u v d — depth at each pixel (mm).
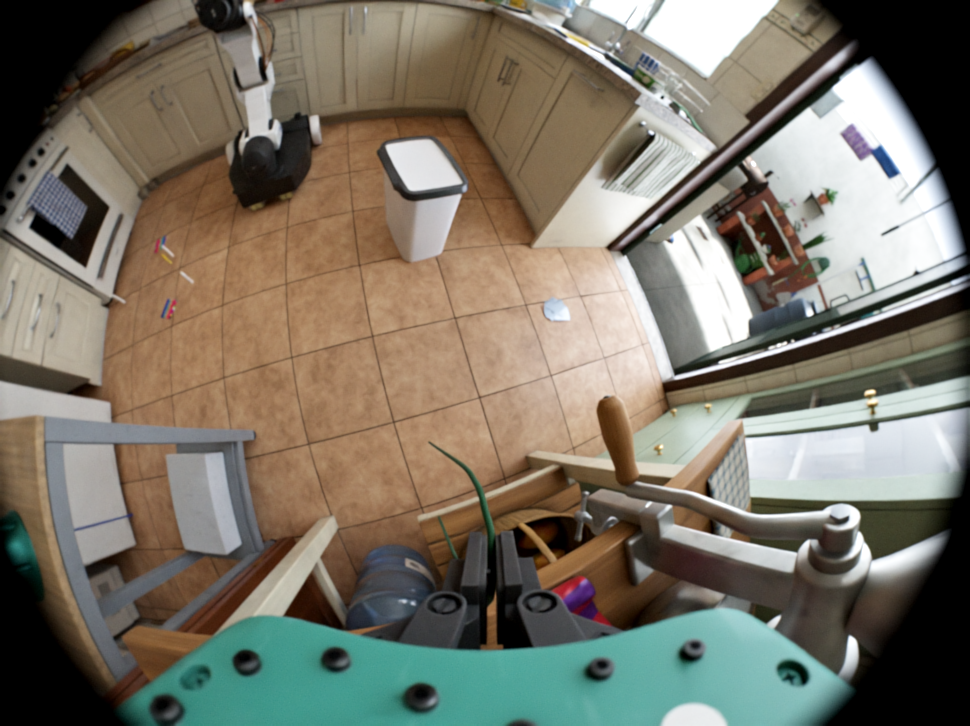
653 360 1327
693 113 545
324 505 792
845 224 828
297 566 421
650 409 1245
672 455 684
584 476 663
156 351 677
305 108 948
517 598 58
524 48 670
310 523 759
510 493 707
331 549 755
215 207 878
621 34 539
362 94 1022
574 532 669
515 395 1067
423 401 972
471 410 1010
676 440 779
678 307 1525
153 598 361
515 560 72
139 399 605
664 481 403
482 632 57
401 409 946
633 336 1319
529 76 760
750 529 94
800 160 1016
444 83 1115
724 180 862
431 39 776
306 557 479
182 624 164
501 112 1045
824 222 1078
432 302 1067
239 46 295
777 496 253
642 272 1483
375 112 1230
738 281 2122
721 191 981
